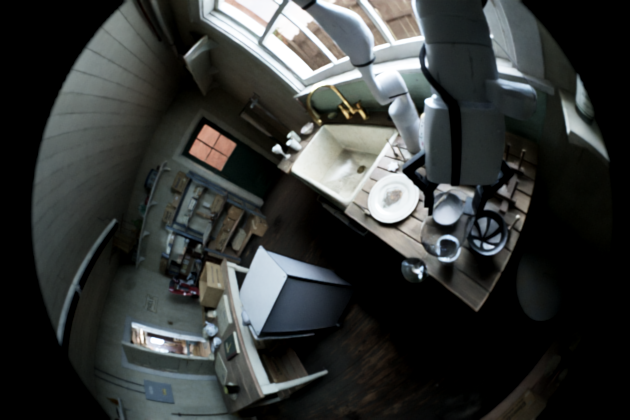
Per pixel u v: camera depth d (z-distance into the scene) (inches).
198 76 47.11
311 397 47.29
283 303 36.42
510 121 11.50
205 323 60.33
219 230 131.14
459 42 2.28
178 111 75.92
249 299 40.63
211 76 62.47
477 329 28.00
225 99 90.37
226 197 108.03
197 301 122.62
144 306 74.10
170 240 102.94
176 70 47.70
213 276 63.09
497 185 5.87
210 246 120.17
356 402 37.38
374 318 49.92
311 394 48.10
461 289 13.47
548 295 9.39
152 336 150.66
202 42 27.24
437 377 28.20
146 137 63.55
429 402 24.64
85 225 24.34
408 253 19.26
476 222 12.85
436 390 25.89
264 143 120.93
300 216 98.59
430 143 5.94
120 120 29.11
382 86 15.35
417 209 20.51
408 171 7.99
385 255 56.95
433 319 37.99
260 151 121.70
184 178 90.78
